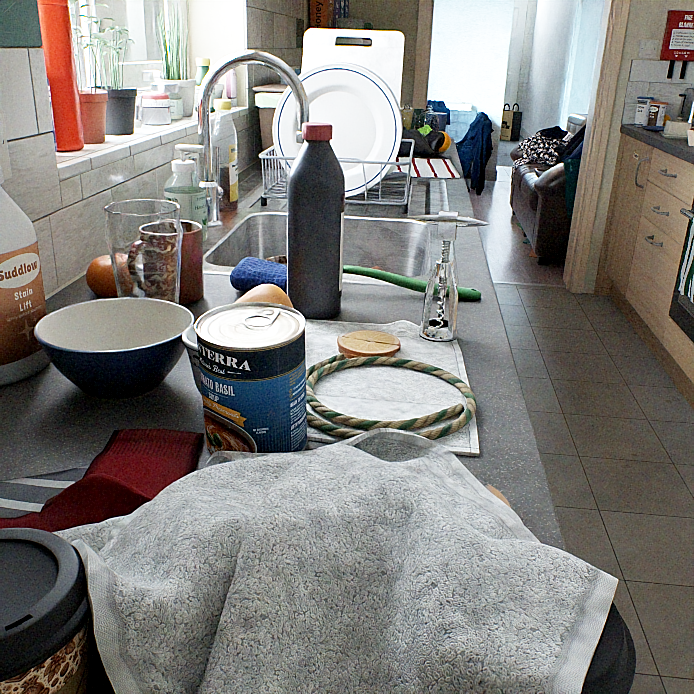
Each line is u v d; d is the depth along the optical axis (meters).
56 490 0.547
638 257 3.338
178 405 0.692
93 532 0.475
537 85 10.334
